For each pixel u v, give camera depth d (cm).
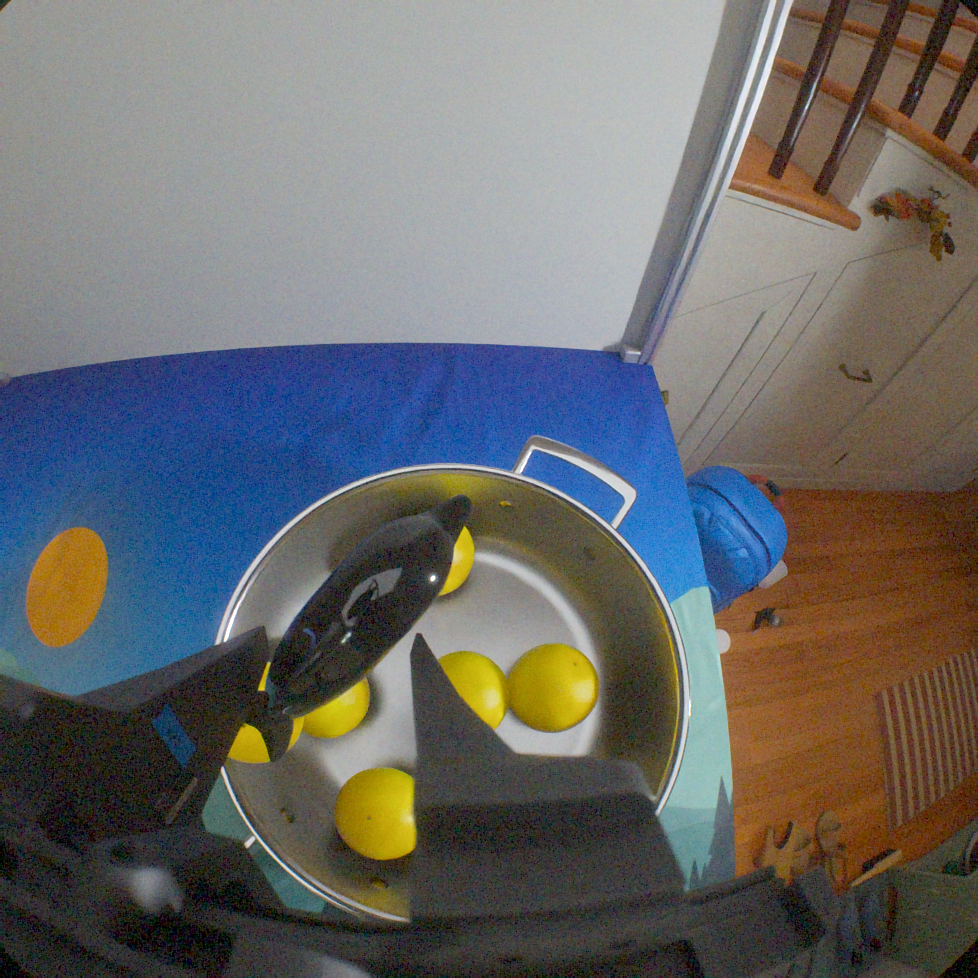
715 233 59.3
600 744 28.1
